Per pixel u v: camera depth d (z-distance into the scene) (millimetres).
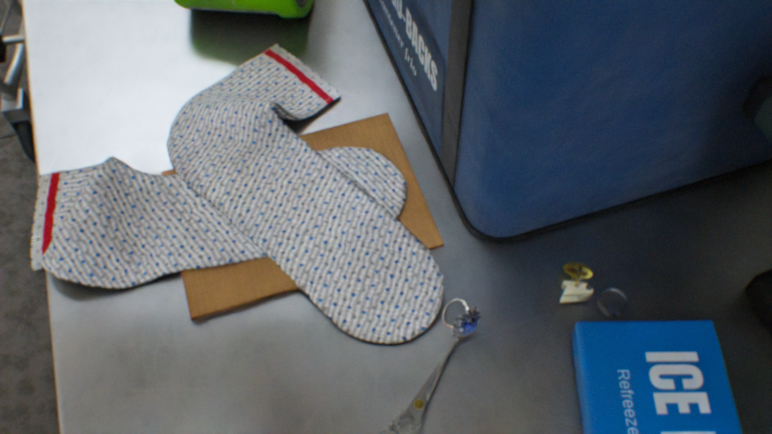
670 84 432
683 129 477
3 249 1557
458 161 514
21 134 1574
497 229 516
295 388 473
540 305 502
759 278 485
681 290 506
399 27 563
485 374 476
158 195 544
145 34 645
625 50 391
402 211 539
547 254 523
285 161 553
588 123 439
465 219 532
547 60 379
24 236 1573
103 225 520
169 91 609
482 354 484
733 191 549
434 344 488
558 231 533
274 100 596
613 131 457
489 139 445
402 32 559
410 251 516
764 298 481
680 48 406
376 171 552
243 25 649
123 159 573
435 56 491
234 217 528
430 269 512
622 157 484
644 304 501
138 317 501
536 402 466
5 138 1715
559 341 488
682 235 529
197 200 541
